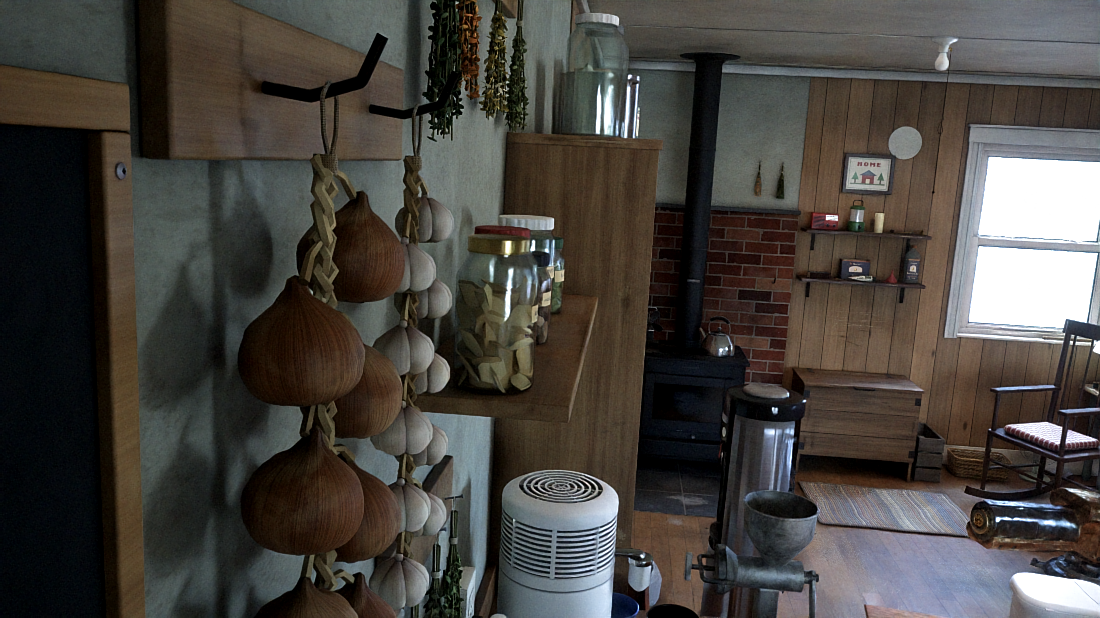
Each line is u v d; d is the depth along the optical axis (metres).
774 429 2.922
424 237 0.776
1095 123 5.114
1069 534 3.779
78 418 0.388
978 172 5.218
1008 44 3.924
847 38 3.992
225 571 0.567
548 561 1.391
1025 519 3.746
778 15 3.485
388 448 0.734
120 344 0.404
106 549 0.414
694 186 4.969
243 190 0.557
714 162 4.996
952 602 3.734
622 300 1.715
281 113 0.562
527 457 1.788
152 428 0.466
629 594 3.285
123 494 0.414
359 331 0.823
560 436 1.774
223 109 0.483
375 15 0.807
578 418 1.763
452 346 1.189
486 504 1.746
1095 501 3.782
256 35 0.518
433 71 0.943
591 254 1.705
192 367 0.505
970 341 5.393
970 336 5.380
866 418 5.107
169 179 0.467
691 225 5.007
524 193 1.699
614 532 1.449
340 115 0.675
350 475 0.523
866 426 5.115
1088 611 2.910
